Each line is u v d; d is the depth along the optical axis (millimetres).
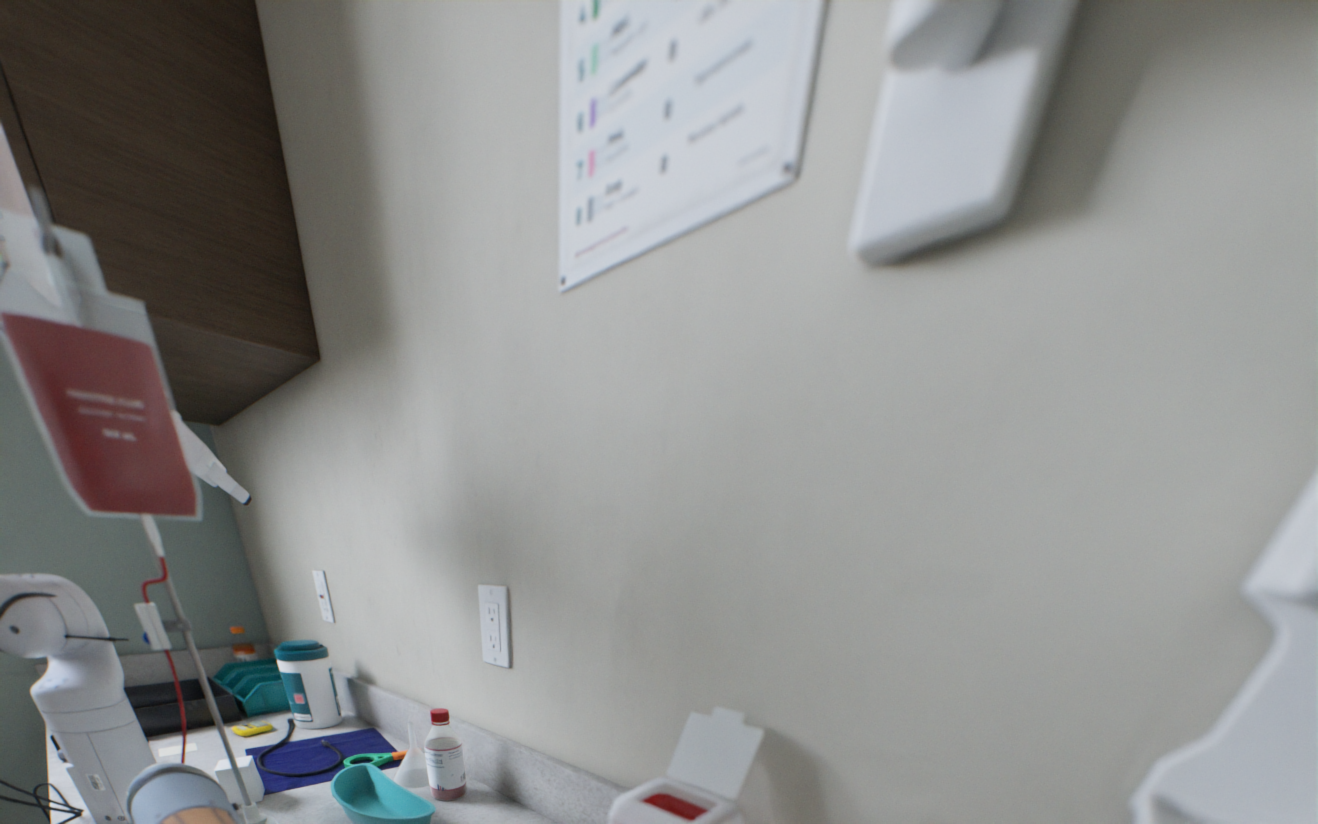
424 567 810
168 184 646
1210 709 279
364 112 574
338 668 1254
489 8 433
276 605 1445
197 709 1106
